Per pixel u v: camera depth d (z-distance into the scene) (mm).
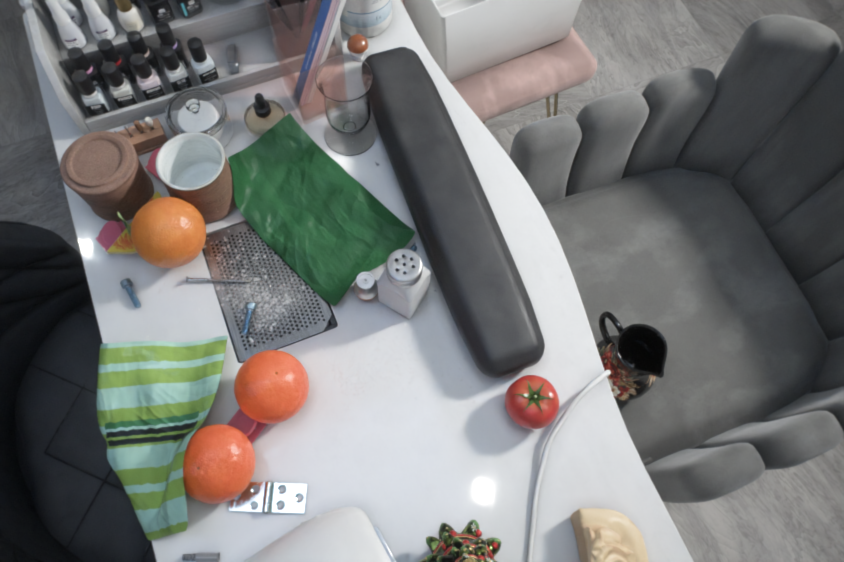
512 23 1253
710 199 1224
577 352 807
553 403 739
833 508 1477
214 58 949
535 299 832
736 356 1104
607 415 779
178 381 763
